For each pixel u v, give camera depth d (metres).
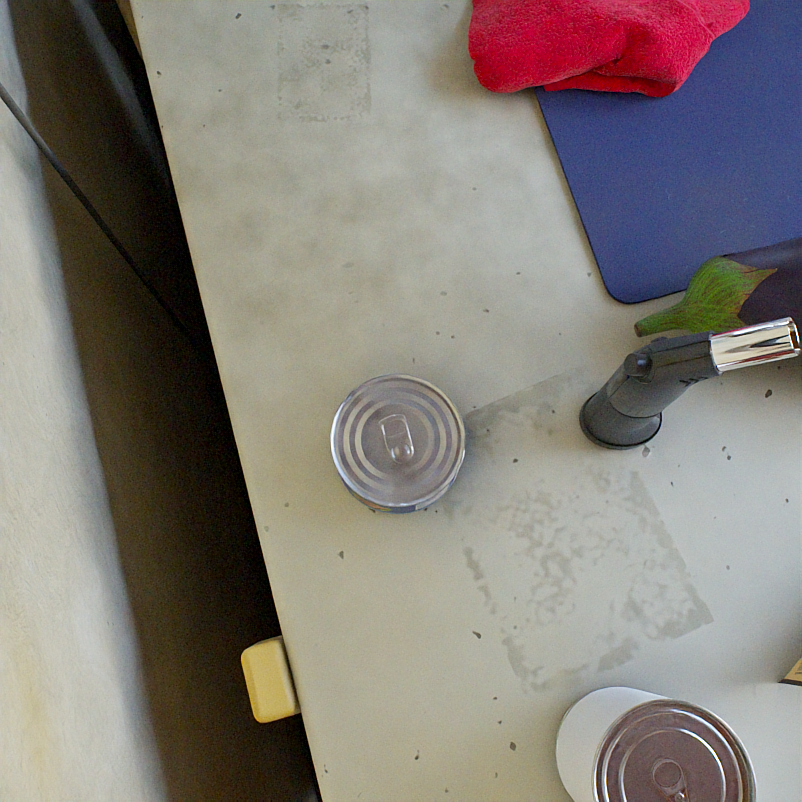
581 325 0.602
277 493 0.573
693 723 0.437
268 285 0.609
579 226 0.620
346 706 0.541
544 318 0.603
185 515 0.942
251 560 1.351
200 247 0.616
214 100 0.644
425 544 0.565
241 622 1.110
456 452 0.540
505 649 0.549
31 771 0.417
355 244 0.616
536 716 0.540
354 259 0.614
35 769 0.422
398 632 0.552
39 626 0.473
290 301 0.606
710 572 0.561
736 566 0.562
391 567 0.562
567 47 0.610
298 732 1.354
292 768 1.201
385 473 0.537
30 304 0.608
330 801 0.530
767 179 0.625
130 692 0.596
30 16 0.849
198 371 1.334
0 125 0.652
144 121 1.501
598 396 0.537
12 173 0.649
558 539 0.566
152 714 0.632
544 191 0.626
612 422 0.531
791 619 0.554
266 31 0.659
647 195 0.621
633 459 0.579
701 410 0.587
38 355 0.595
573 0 0.611
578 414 0.586
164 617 0.739
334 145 0.635
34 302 0.618
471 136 0.637
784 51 0.651
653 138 0.633
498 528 0.568
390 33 0.658
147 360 0.964
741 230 0.615
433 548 0.565
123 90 1.349
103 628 0.576
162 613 0.736
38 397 0.572
